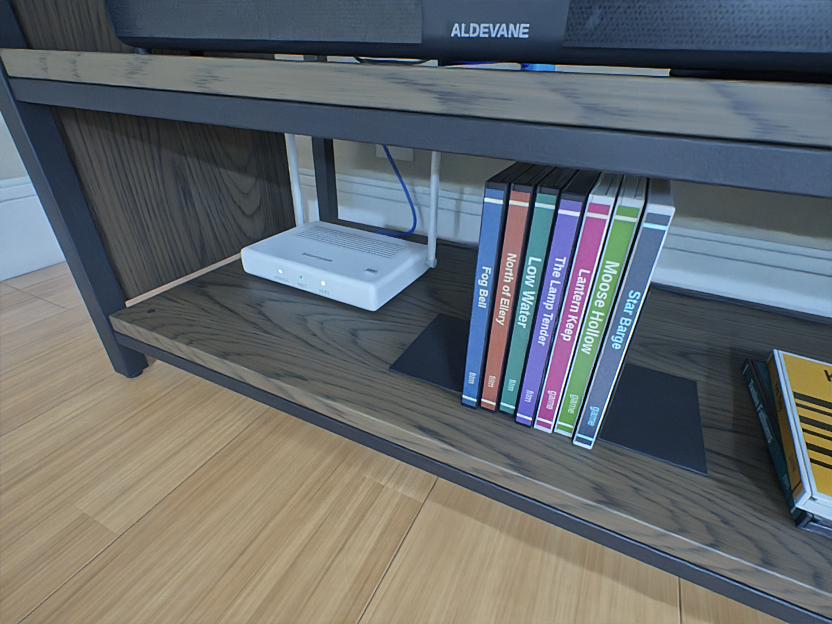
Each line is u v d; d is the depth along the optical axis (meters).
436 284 0.509
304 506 0.344
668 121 0.156
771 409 0.320
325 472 0.373
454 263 0.565
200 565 0.301
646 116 0.158
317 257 0.475
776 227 0.516
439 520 0.338
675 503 0.261
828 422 0.290
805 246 0.510
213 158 0.494
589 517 0.266
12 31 0.311
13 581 0.288
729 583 0.241
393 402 0.329
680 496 0.265
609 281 0.241
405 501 0.351
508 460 0.285
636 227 0.223
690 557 0.246
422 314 0.447
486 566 0.308
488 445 0.295
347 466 0.379
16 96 0.320
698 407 0.335
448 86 0.184
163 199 0.453
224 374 0.380
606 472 0.279
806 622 0.230
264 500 0.347
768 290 0.537
